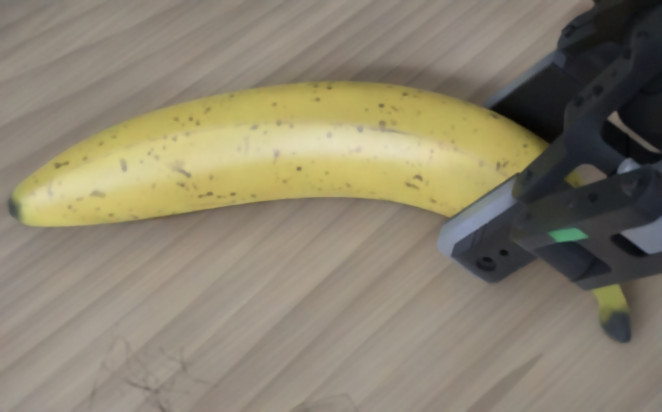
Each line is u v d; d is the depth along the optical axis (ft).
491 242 1.562
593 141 1.461
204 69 1.870
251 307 1.655
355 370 1.599
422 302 1.645
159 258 1.701
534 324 1.620
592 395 1.565
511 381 1.580
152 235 1.721
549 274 1.658
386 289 1.658
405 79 1.840
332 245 1.698
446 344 1.612
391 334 1.623
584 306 1.630
